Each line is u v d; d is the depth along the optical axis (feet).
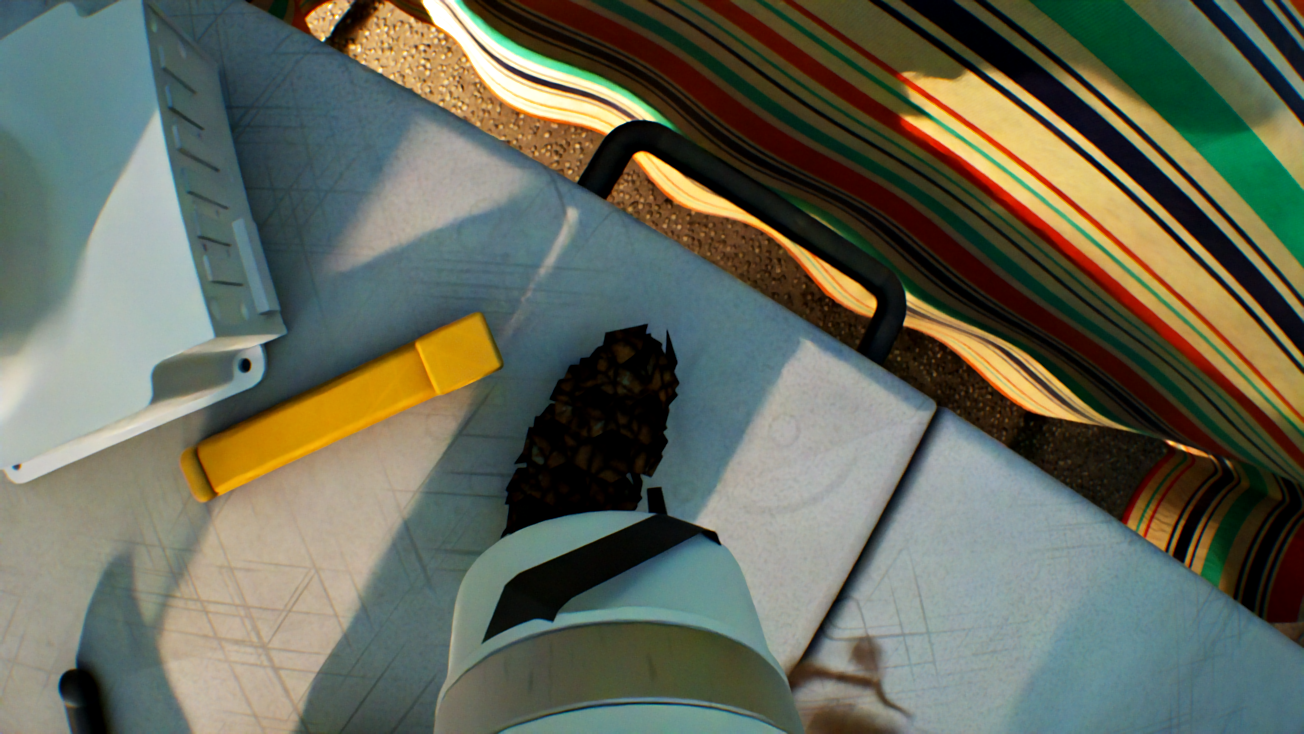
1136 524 2.403
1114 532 1.095
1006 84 0.839
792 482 0.970
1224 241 0.844
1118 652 1.112
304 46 0.824
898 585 1.009
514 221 0.888
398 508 0.868
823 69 1.043
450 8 1.687
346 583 0.855
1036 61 0.764
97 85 0.553
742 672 0.455
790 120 1.266
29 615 0.749
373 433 0.859
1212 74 0.614
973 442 1.027
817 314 3.348
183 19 0.783
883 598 1.005
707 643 0.462
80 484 0.772
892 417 0.997
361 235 0.849
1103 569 1.093
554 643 0.446
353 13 2.880
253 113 0.813
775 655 0.974
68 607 0.766
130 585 0.789
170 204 0.577
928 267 1.598
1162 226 0.913
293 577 0.840
